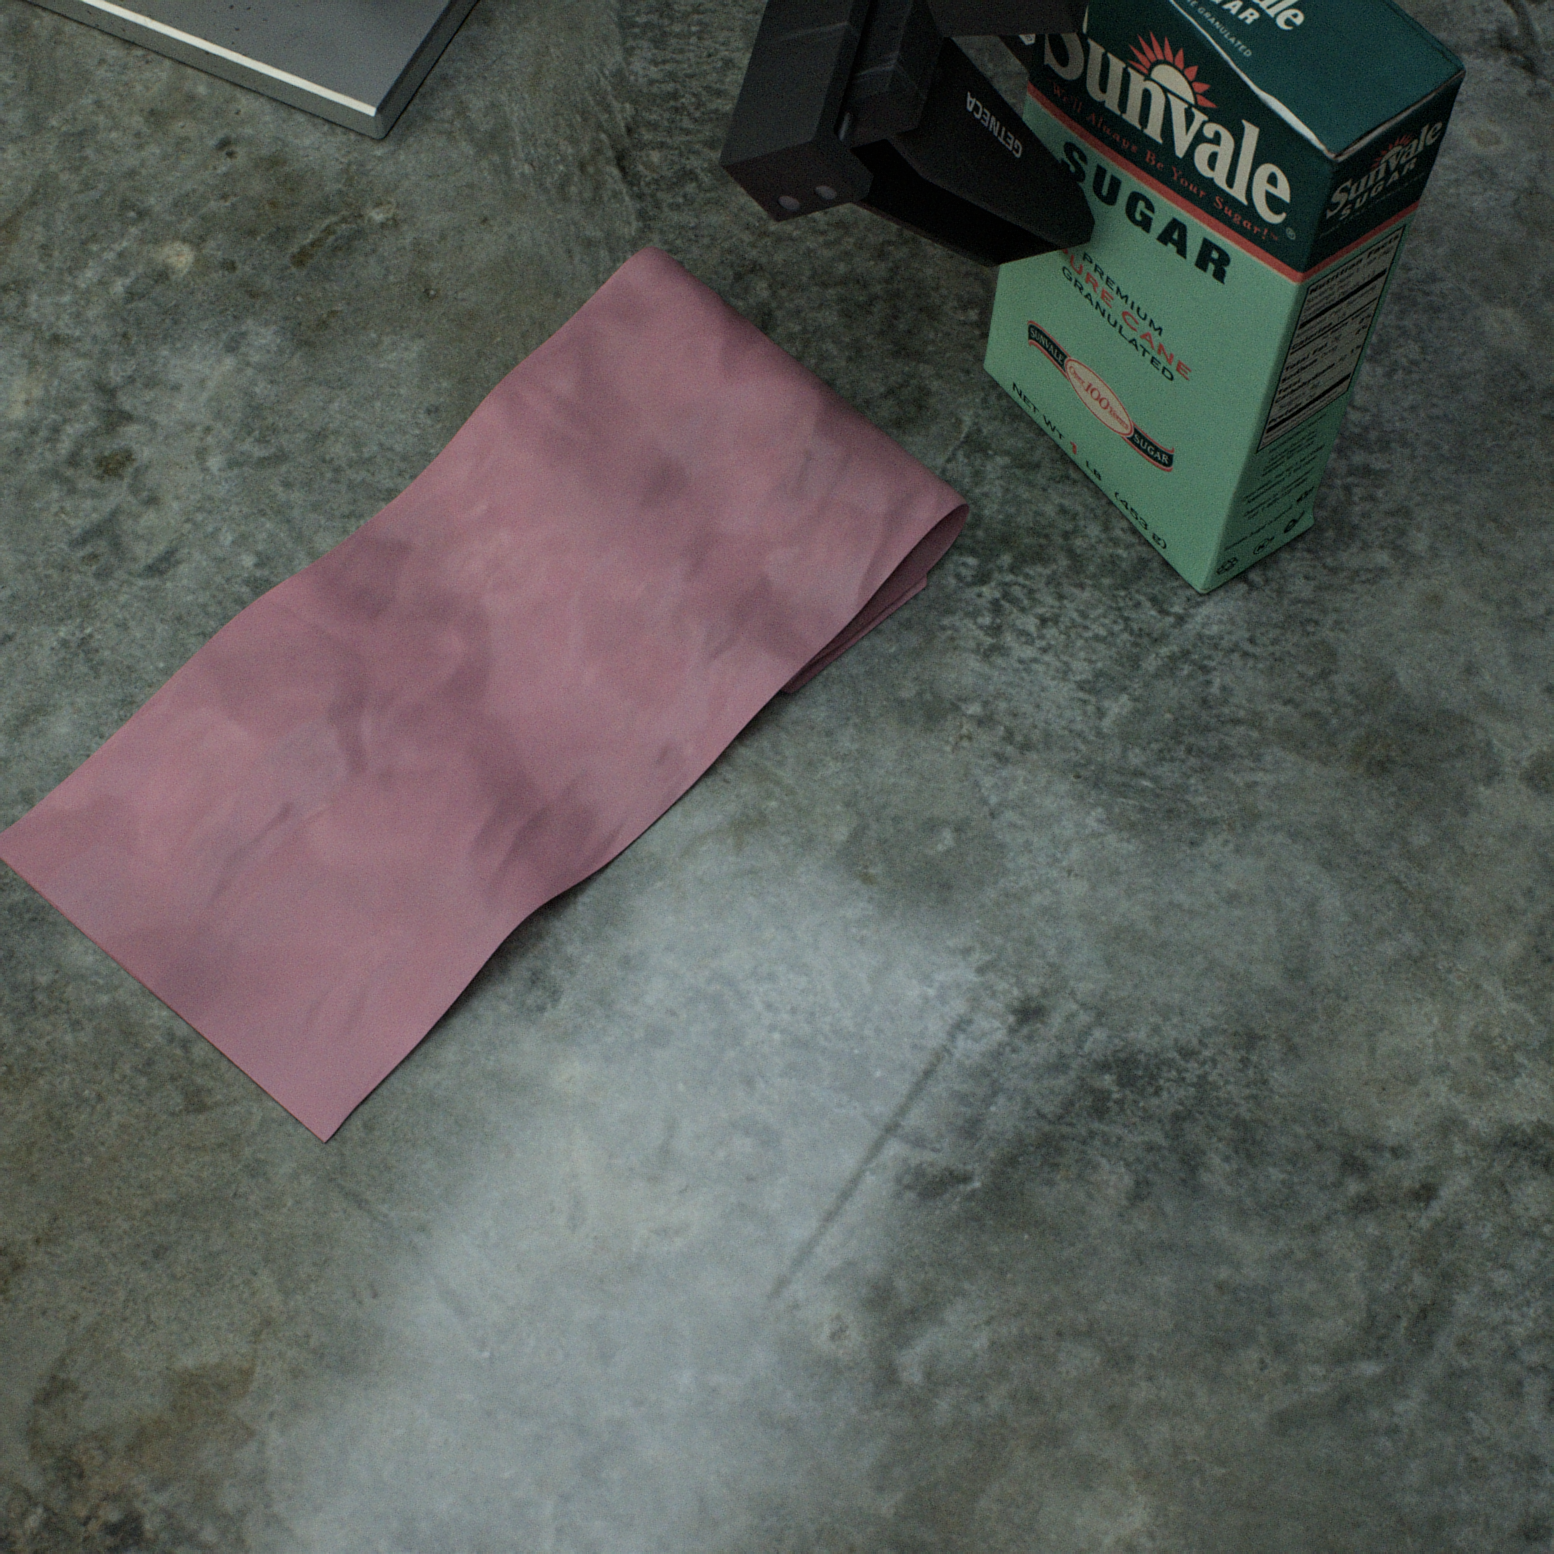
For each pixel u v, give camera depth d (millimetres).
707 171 838
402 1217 698
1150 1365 686
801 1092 714
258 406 799
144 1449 672
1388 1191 706
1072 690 766
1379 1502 673
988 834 746
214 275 818
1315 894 741
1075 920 736
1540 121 853
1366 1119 714
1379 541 788
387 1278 691
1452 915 739
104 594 772
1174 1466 676
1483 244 833
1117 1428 679
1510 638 776
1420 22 869
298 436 795
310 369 805
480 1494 669
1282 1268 697
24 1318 685
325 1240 695
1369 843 748
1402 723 764
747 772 753
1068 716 762
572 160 839
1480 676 770
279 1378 680
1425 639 775
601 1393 680
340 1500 668
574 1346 685
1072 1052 720
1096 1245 699
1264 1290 695
